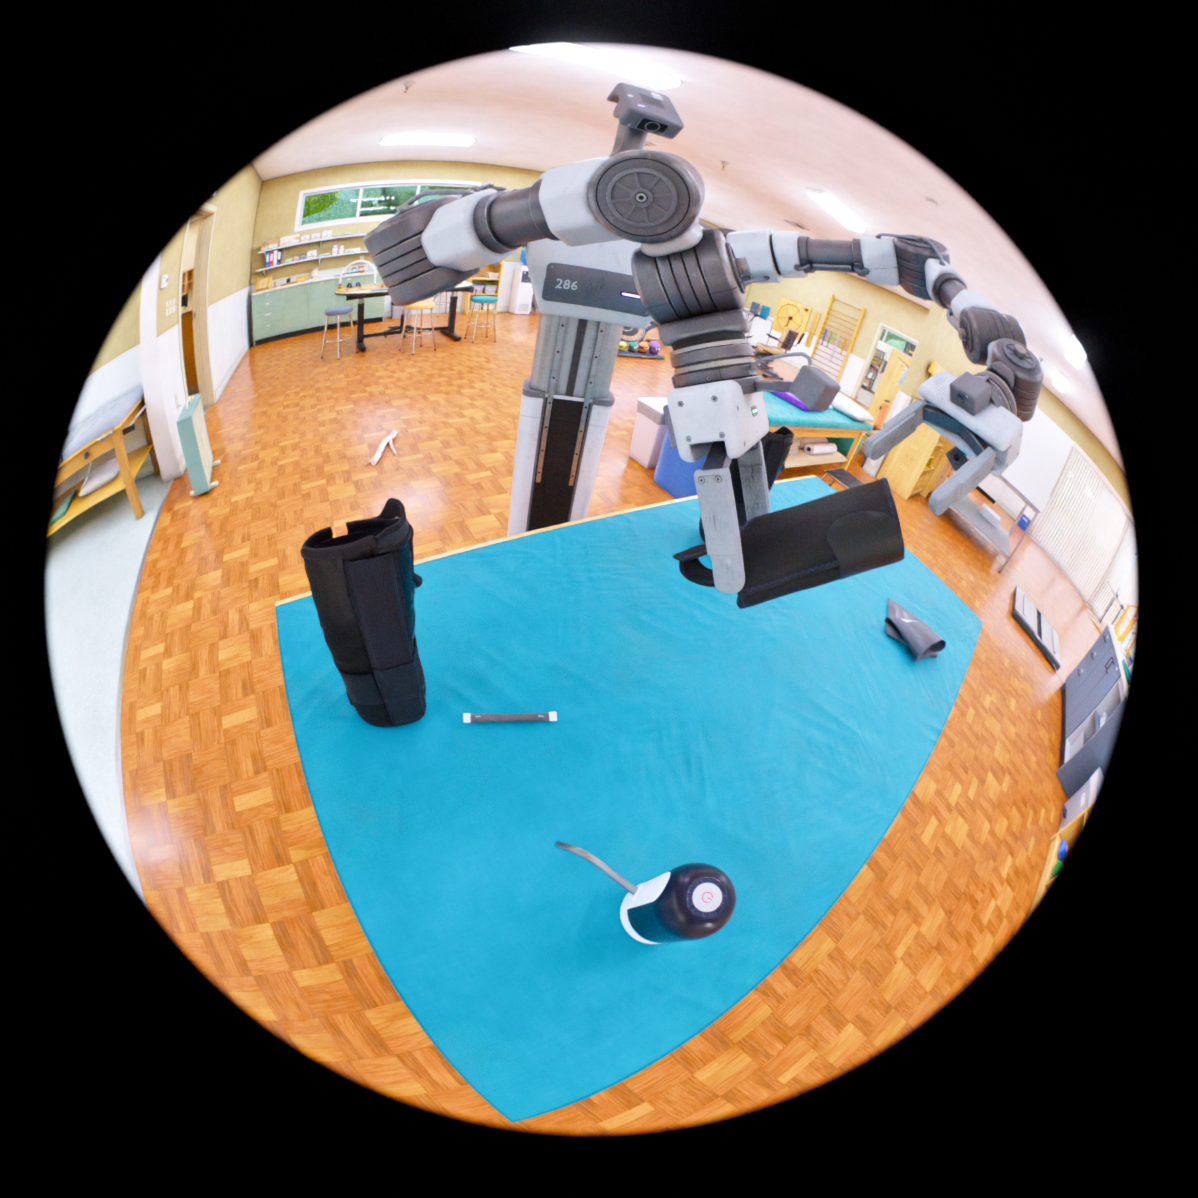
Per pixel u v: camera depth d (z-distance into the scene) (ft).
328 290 14.801
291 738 3.510
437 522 6.410
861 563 0.929
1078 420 11.626
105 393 3.790
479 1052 0.687
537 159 13.802
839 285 24.004
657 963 1.021
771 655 2.144
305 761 1.285
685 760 1.632
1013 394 0.755
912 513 11.540
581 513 3.654
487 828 1.299
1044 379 12.169
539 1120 1.248
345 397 9.688
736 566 0.979
